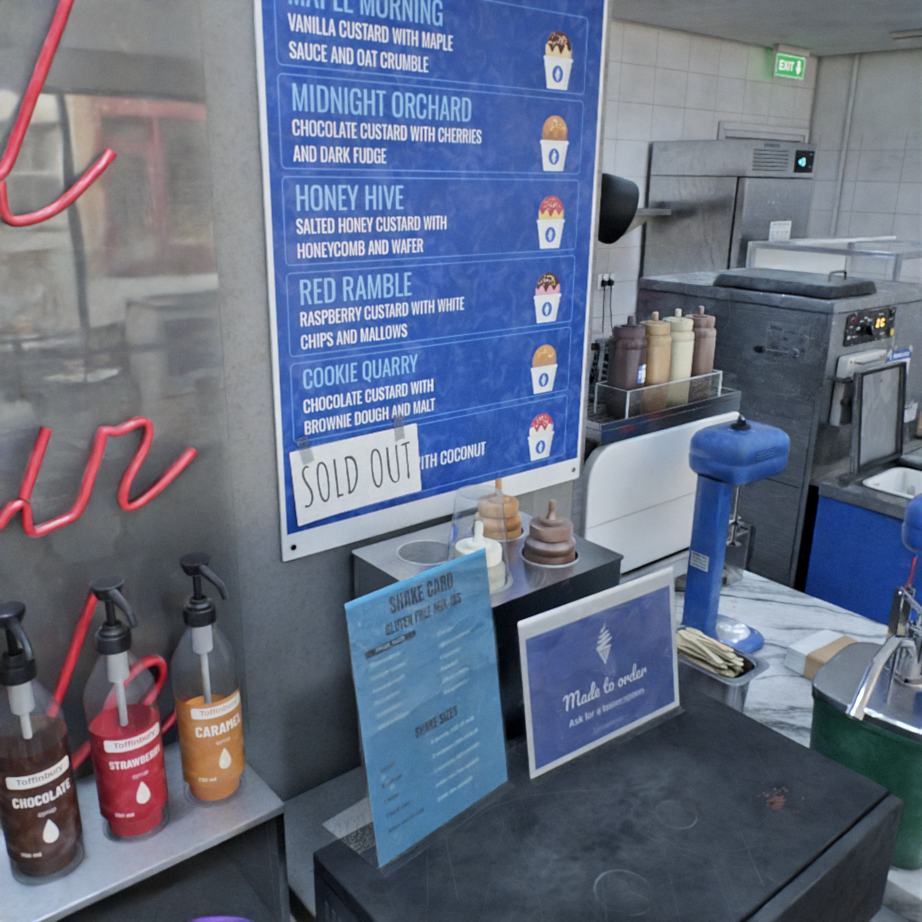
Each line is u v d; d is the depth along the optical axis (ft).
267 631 4.026
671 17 15.246
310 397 3.834
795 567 9.459
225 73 3.267
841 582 9.029
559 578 3.881
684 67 16.931
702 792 3.512
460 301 4.235
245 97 3.338
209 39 3.199
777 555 9.603
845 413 9.034
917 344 9.989
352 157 3.669
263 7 3.274
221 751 3.336
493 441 4.616
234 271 3.487
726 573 5.456
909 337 9.810
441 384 4.290
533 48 4.131
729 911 2.940
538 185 4.367
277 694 4.154
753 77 18.363
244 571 3.867
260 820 3.367
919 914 3.707
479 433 4.536
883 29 16.011
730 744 3.814
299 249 3.621
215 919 3.006
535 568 3.977
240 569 3.851
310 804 4.312
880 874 3.538
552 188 4.431
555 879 3.065
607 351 5.975
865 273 19.799
